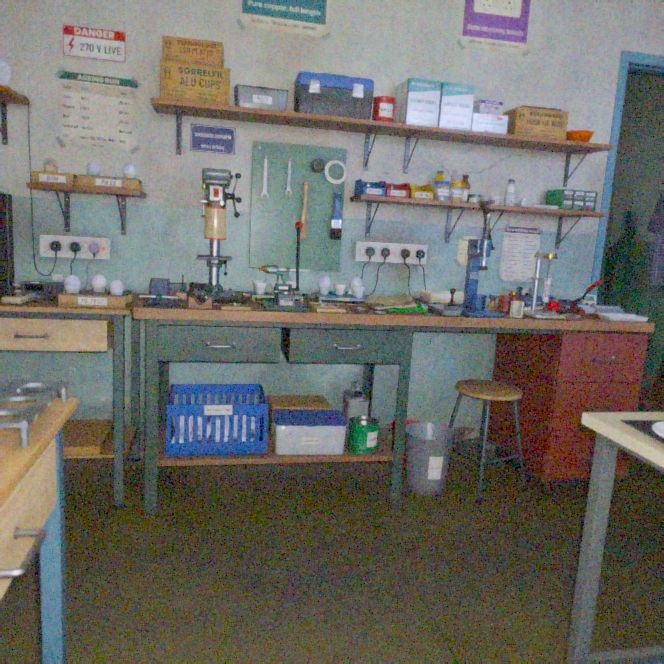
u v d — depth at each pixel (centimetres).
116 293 214.2
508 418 286.1
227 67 255.6
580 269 307.7
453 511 241.0
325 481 262.5
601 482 126.9
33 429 88.3
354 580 188.9
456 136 266.5
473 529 227.0
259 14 254.5
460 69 276.5
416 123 257.0
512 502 252.7
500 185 290.6
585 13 284.1
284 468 274.1
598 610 181.1
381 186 264.1
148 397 214.1
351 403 264.2
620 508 253.3
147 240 261.4
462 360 303.1
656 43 294.2
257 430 234.8
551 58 284.6
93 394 268.3
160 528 213.9
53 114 245.1
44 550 102.8
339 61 264.7
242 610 170.9
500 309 250.1
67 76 243.7
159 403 267.4
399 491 241.7
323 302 240.9
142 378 271.5
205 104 235.9
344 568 195.3
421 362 298.6
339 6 260.6
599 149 279.0
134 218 258.7
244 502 237.9
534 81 284.8
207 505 233.5
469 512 240.9
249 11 253.5
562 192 280.5
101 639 155.8
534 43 281.6
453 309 239.6
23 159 245.8
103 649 152.3
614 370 251.4
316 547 207.2
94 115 248.2
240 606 172.6
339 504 241.1
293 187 269.1
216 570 189.9
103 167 252.6
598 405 252.9
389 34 267.1
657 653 139.5
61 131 246.8
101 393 268.9
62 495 103.7
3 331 206.4
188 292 259.5
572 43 285.4
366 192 257.3
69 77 243.9
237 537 210.8
